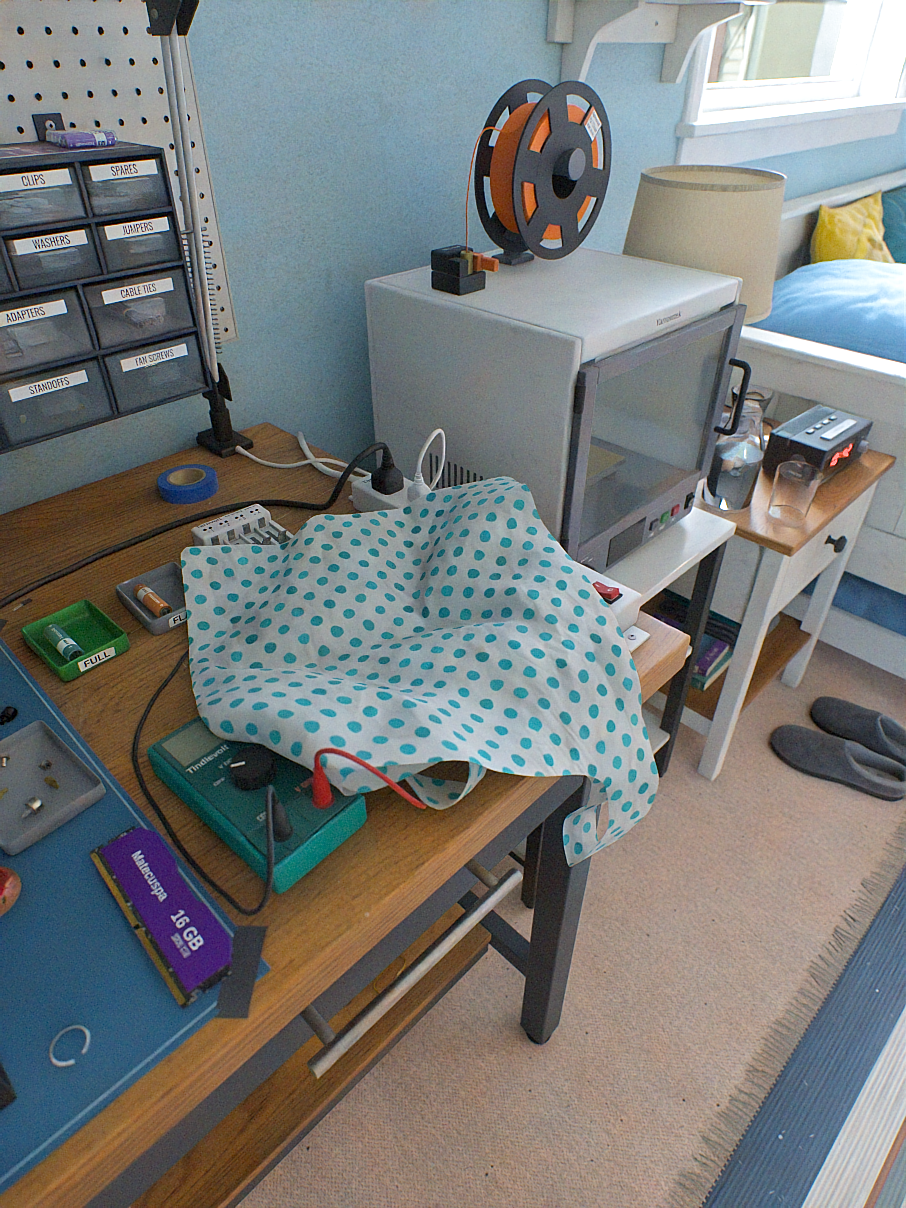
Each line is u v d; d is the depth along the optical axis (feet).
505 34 3.551
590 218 3.327
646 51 4.296
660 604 5.722
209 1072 1.312
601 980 4.056
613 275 3.258
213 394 3.007
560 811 2.657
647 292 3.040
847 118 6.371
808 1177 3.328
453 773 1.783
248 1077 1.625
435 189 3.653
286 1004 1.404
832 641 5.941
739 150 5.373
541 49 3.744
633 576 3.571
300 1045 1.738
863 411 4.875
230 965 1.402
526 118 2.950
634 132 4.528
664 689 5.097
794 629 5.591
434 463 3.391
